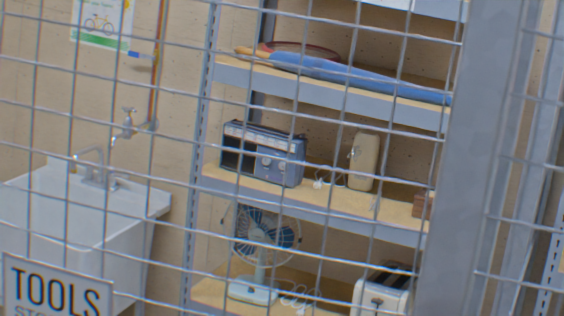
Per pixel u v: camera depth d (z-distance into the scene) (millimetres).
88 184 3229
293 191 2691
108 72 3248
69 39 3272
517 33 667
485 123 681
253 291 2837
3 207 3057
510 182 2943
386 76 2588
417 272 2855
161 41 919
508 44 669
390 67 2986
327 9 3010
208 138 3182
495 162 697
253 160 2728
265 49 2767
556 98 1774
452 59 905
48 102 3336
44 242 2696
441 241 702
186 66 3164
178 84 3181
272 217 2874
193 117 3185
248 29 3087
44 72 3322
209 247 3244
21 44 3333
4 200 3060
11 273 975
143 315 3203
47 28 3292
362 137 2777
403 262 3070
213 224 3226
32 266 971
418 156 3005
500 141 702
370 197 2760
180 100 3188
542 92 688
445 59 2939
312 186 2768
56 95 3321
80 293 972
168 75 3187
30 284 975
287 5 3042
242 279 2922
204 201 3222
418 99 2556
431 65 2953
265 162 2703
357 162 2789
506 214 2961
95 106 3282
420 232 935
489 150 683
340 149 3067
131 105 3242
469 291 723
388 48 2979
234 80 2622
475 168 688
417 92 2550
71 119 944
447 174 694
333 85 2588
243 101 3128
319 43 3033
